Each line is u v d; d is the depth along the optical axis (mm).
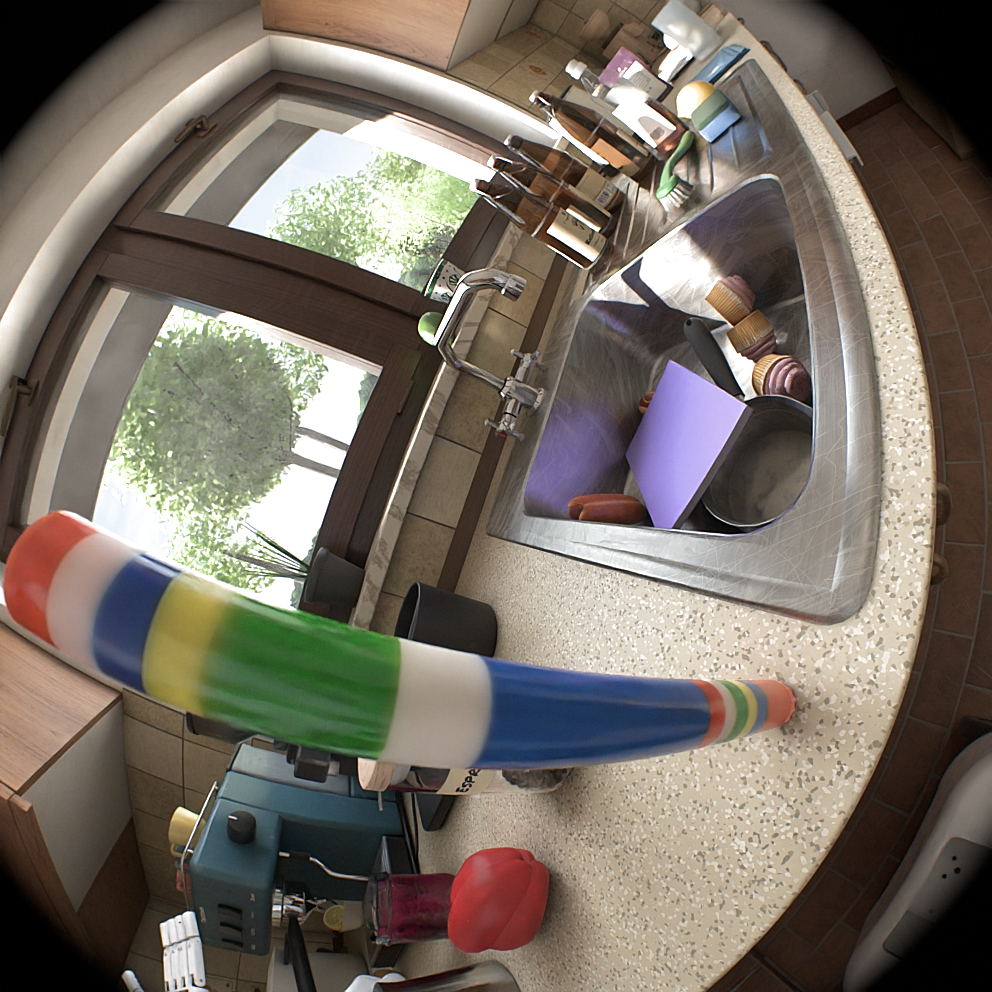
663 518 354
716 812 112
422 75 542
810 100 159
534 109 650
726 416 274
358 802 426
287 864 321
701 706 75
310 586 525
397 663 50
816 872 325
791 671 115
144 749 392
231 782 340
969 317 293
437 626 366
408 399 725
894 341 92
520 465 514
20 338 291
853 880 243
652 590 218
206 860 199
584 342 507
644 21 491
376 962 233
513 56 613
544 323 653
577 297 537
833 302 125
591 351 511
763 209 215
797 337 287
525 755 53
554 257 679
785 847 75
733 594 158
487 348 631
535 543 388
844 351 119
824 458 127
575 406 501
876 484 98
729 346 391
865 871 235
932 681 319
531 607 355
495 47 586
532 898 142
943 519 187
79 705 288
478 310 577
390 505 541
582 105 429
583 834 173
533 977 120
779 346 312
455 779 174
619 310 484
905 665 69
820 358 134
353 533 695
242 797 324
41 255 248
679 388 384
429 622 364
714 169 252
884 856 222
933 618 363
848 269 112
